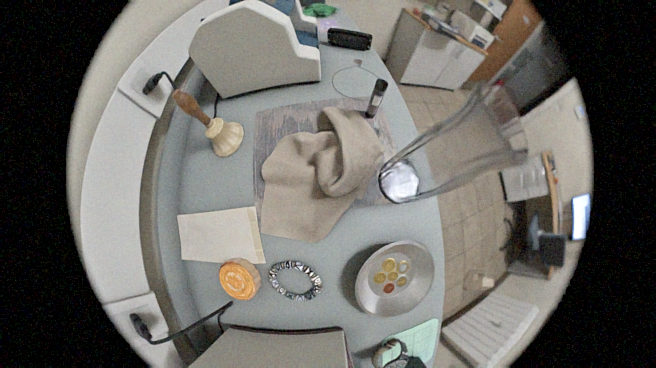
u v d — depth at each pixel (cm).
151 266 11.8
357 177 21.6
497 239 97.7
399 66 127.1
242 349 10.5
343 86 30.4
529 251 50.6
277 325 17.8
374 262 20.4
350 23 41.0
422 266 19.3
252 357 9.3
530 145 84.7
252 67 22.8
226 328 16.3
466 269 92.9
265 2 13.5
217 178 24.9
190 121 28.6
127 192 9.2
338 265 21.4
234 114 28.7
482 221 105.0
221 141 23.5
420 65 111.1
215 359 6.4
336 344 13.2
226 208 23.5
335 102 28.8
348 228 22.9
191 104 14.7
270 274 19.7
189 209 23.1
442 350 43.9
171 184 21.8
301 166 22.8
